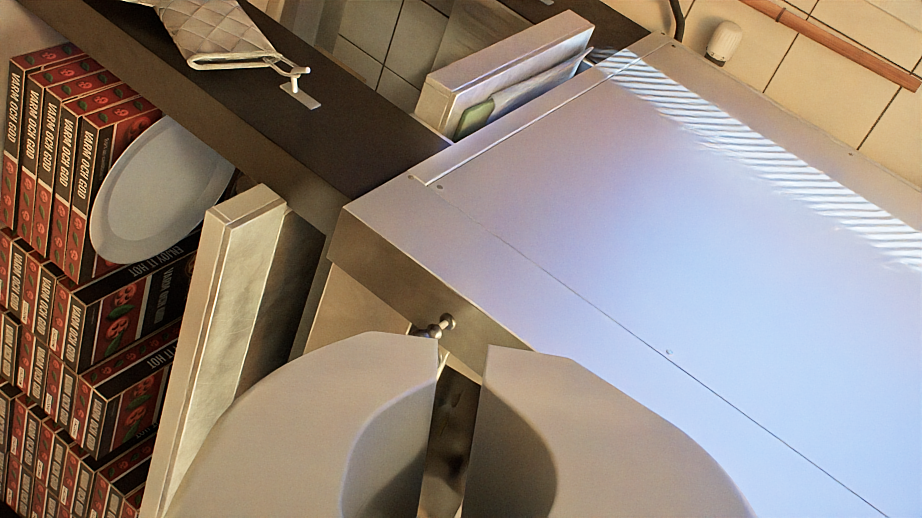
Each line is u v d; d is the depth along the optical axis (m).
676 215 1.558
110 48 1.501
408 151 1.474
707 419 1.249
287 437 0.125
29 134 1.739
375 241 1.317
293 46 1.579
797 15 1.934
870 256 1.644
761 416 1.287
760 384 1.331
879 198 1.792
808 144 1.859
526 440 0.141
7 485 2.293
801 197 1.713
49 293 1.881
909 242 1.713
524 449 0.141
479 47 2.273
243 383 1.663
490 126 1.574
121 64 1.501
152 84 1.481
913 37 1.842
